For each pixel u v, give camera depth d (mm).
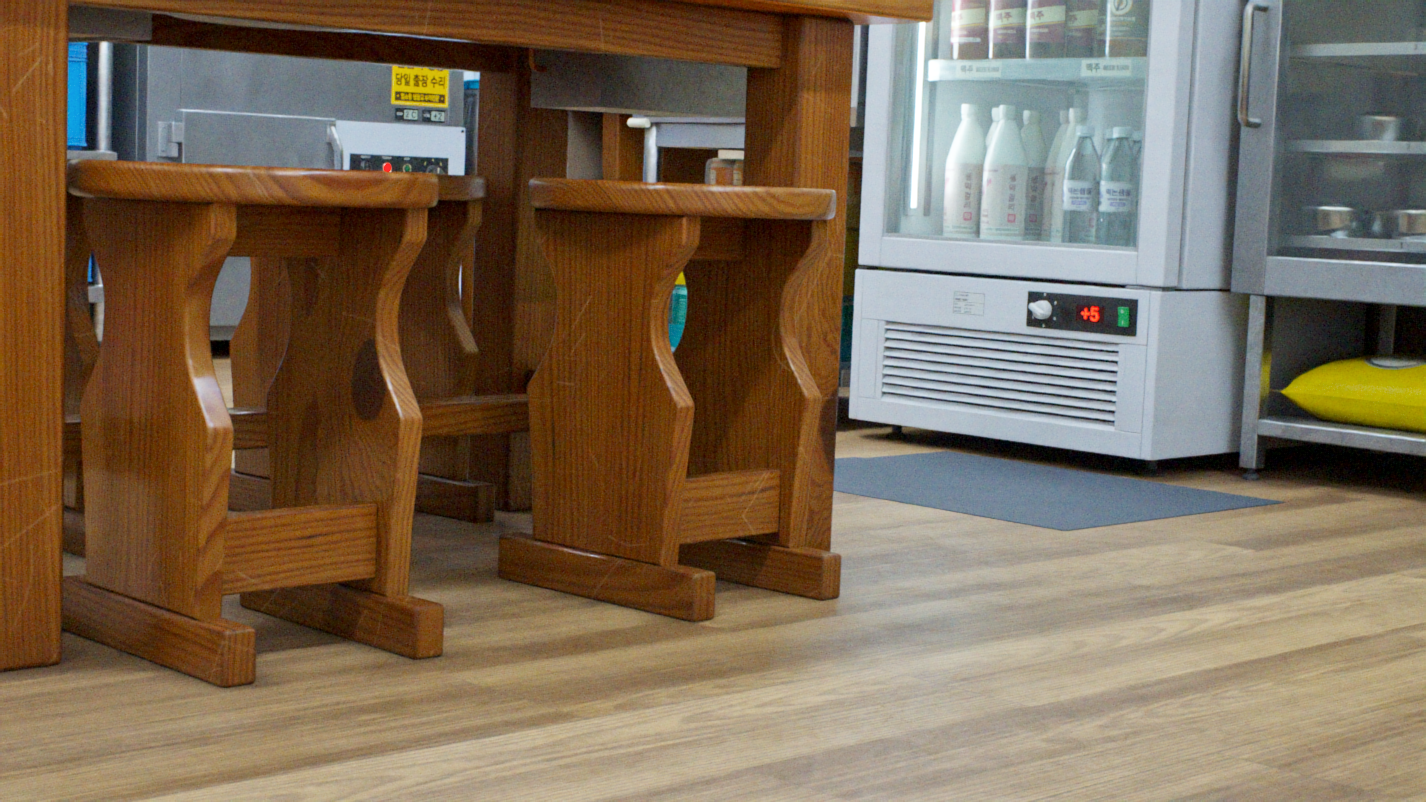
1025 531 2900
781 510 2388
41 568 1889
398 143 5268
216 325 4945
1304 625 2322
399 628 1999
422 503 2853
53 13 1847
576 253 2305
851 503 3096
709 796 1582
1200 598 2457
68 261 2441
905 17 2491
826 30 2488
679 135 4257
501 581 2391
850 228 4201
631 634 2138
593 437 2299
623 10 2316
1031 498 3209
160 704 1787
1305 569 2684
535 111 2853
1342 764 1745
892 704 1889
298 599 2119
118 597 1975
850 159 5932
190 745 1664
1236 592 2505
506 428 2568
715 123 4463
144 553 1942
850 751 1725
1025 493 3261
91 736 1679
